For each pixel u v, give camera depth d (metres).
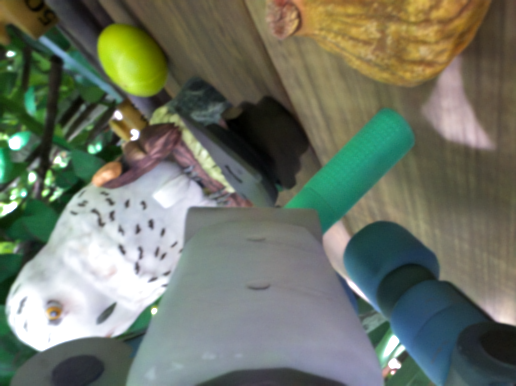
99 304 0.255
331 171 0.132
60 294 0.250
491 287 0.180
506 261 0.154
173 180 0.268
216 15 0.182
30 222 1.041
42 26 0.327
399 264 0.131
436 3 0.073
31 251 1.292
